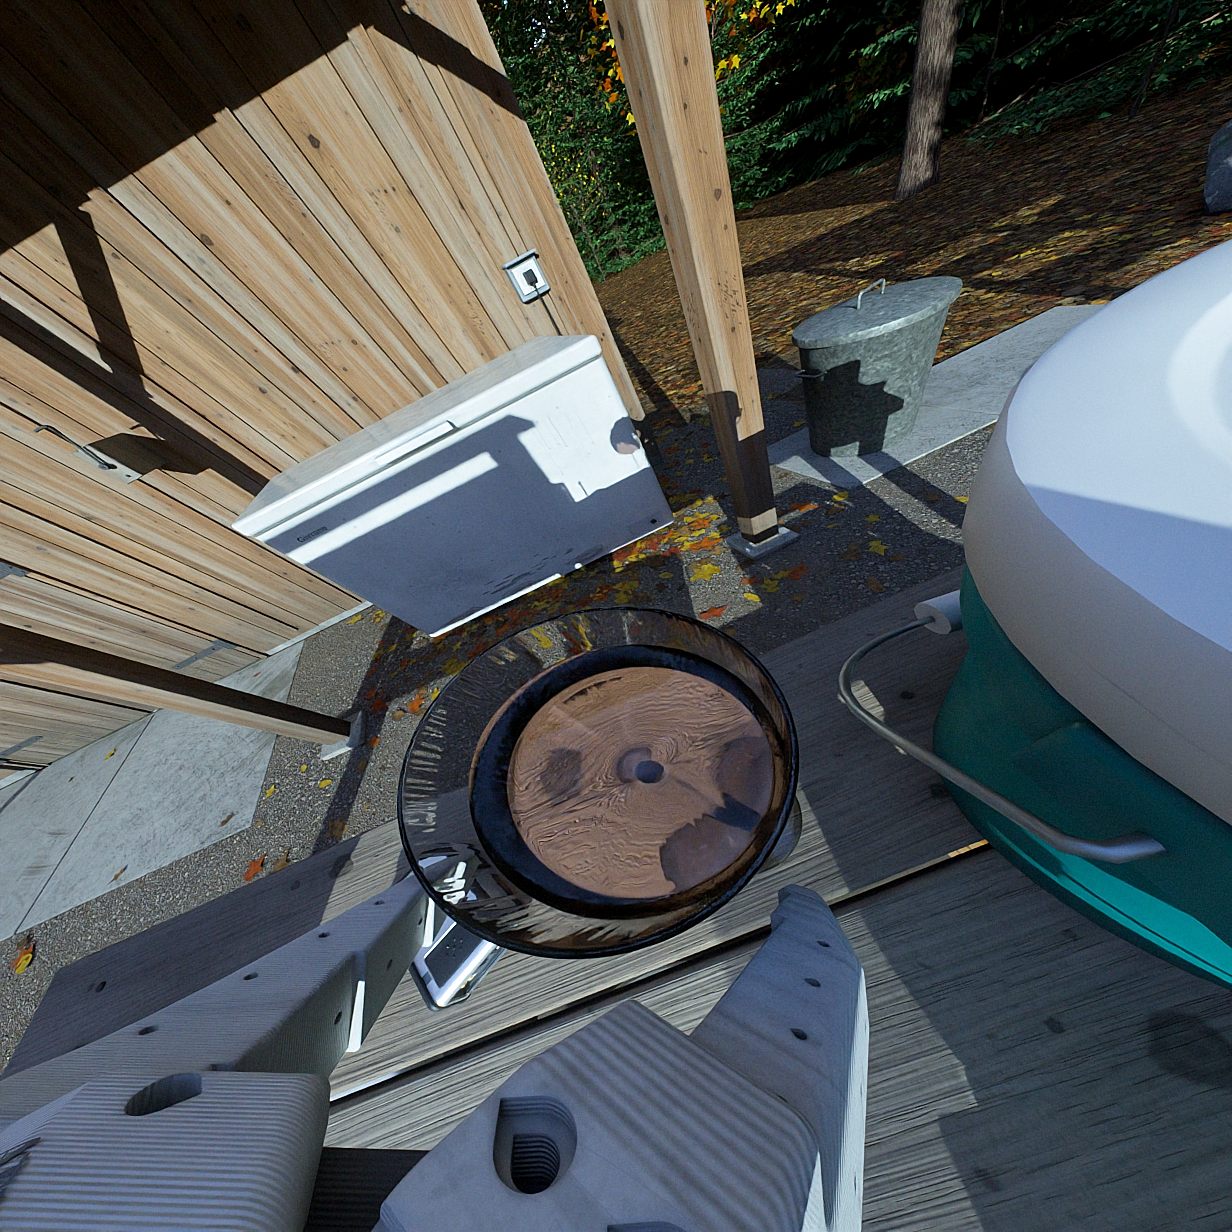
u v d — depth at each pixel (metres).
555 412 1.174
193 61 0.933
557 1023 0.177
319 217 1.162
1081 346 0.072
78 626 1.847
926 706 0.207
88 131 0.959
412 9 0.959
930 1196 0.119
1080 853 0.061
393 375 1.496
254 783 1.565
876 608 0.256
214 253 1.154
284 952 0.059
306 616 2.183
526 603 1.699
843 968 0.057
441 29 0.990
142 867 1.474
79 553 1.624
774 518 1.297
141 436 1.409
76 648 0.977
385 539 1.313
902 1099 0.132
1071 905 0.141
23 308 1.124
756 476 1.140
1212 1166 0.107
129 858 1.538
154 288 1.168
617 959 0.184
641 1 0.500
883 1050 0.140
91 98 0.929
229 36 0.924
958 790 0.165
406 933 0.071
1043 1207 0.112
